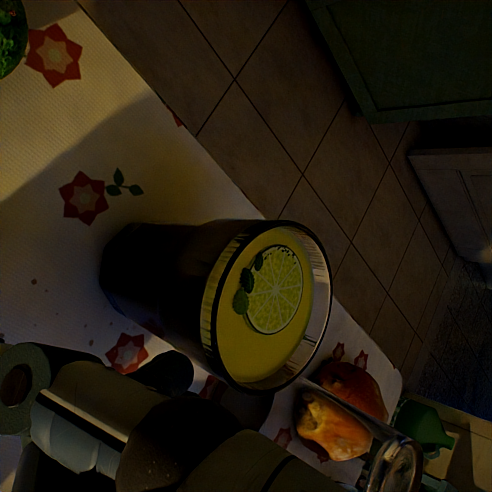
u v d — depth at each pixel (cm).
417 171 211.3
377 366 55.2
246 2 130.2
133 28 107.2
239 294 20.7
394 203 204.2
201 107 123.7
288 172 151.8
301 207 158.8
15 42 19.0
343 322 48.7
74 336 27.7
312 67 153.8
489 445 200.6
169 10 113.3
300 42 148.1
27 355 8.4
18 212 24.6
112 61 27.3
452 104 141.7
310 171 159.8
